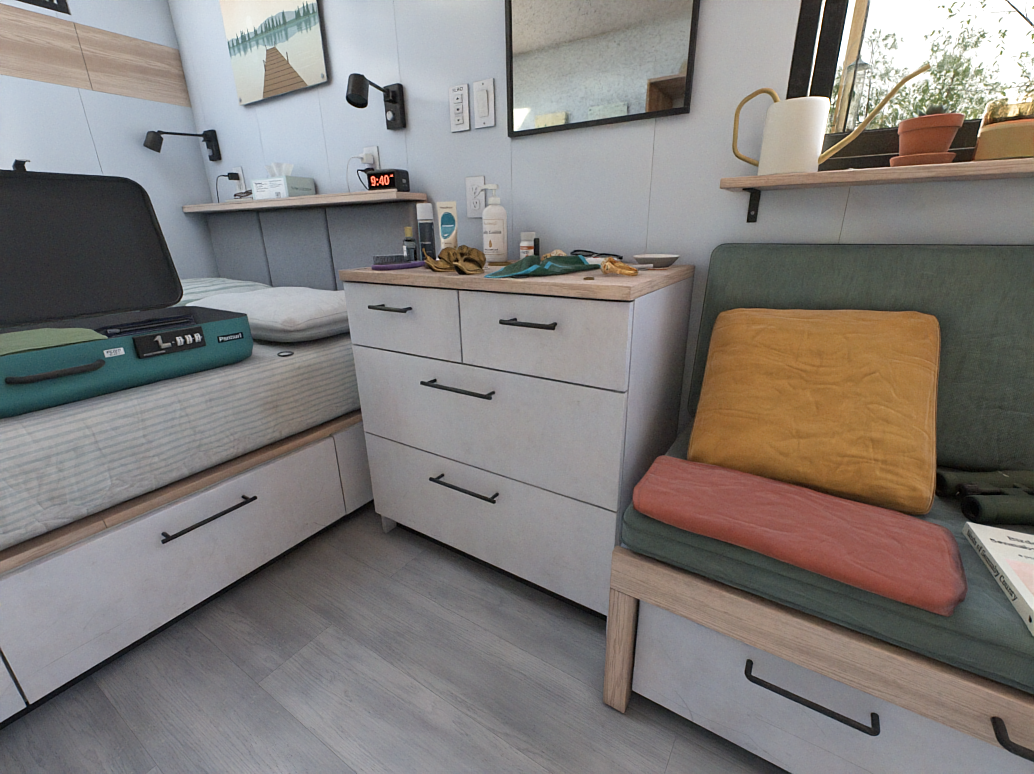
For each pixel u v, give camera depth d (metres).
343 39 1.500
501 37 1.217
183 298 1.639
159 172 2.011
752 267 0.979
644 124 1.092
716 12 0.957
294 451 1.246
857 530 0.656
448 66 1.324
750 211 1.022
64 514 0.873
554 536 1.033
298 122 1.725
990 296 0.790
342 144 1.637
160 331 0.996
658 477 0.804
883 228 0.913
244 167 1.986
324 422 1.363
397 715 0.902
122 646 0.969
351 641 1.066
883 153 0.909
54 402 0.879
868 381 0.778
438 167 1.444
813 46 0.904
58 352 0.866
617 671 0.867
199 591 1.082
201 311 1.300
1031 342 0.771
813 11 0.889
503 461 1.051
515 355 0.946
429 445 1.176
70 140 1.765
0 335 0.973
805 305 0.932
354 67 1.508
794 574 0.642
